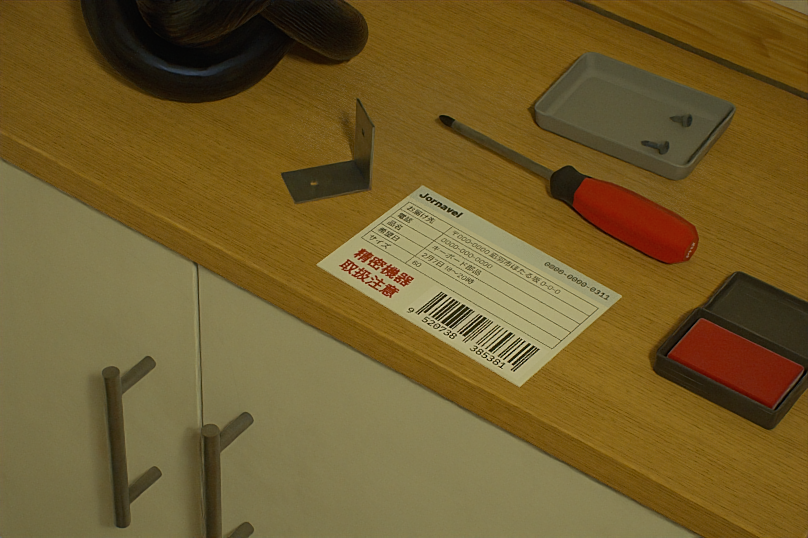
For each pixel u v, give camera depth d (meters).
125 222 1.153
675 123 1.209
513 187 1.159
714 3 1.224
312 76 1.236
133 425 1.300
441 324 1.065
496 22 1.289
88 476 1.380
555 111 1.214
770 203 1.156
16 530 1.502
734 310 1.080
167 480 1.314
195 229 1.119
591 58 1.242
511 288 1.089
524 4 1.307
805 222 1.144
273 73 1.237
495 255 1.110
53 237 1.228
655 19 1.260
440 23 1.286
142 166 1.160
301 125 1.197
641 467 0.992
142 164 1.162
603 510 1.039
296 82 1.230
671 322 1.075
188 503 1.314
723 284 1.087
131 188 1.145
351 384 1.117
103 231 1.188
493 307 1.077
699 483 0.985
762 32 1.214
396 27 1.281
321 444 1.172
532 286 1.091
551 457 1.041
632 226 1.105
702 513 0.978
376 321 1.066
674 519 0.994
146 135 1.183
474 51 1.263
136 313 1.218
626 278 1.101
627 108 1.219
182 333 1.198
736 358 1.035
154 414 1.275
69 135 1.180
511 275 1.098
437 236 1.121
